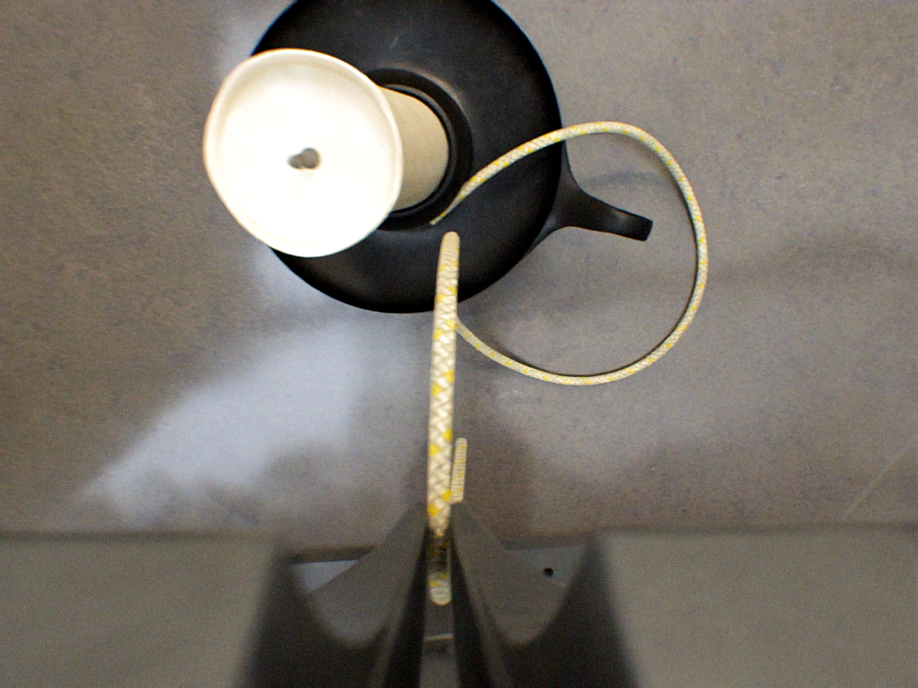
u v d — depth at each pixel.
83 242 0.332
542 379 0.336
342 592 0.080
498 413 0.347
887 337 0.327
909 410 0.337
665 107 0.303
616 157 0.310
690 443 0.347
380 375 0.344
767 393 0.338
